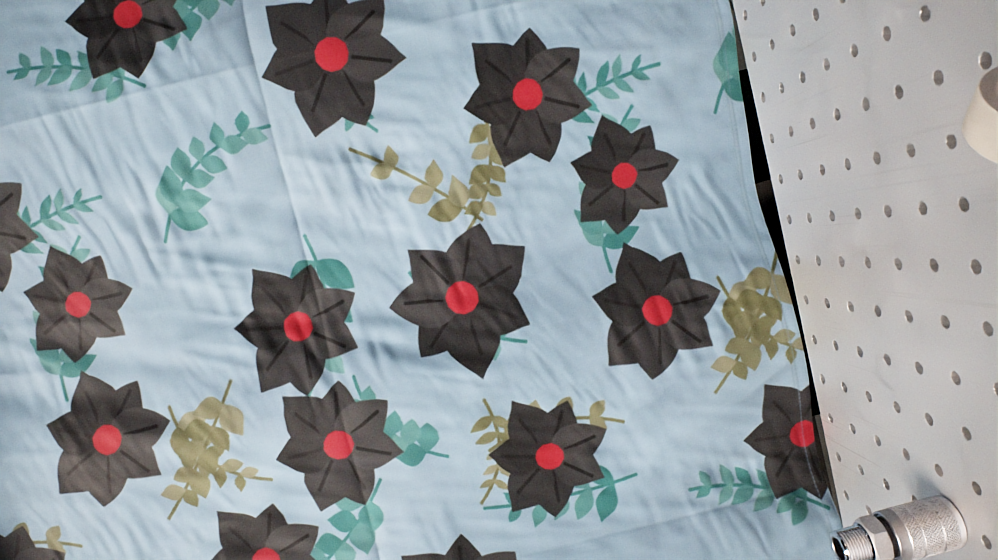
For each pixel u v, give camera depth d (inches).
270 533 17.95
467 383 17.56
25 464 17.60
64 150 17.29
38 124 17.19
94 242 17.57
